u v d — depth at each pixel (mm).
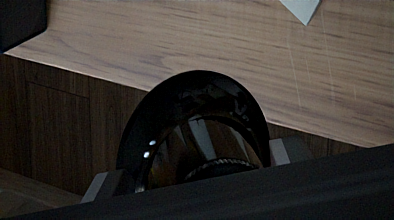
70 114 1769
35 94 1807
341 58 497
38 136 1842
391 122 492
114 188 151
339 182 93
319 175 96
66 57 616
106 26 586
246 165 152
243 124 173
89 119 1744
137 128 172
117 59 590
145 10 564
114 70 595
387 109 491
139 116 172
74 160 1804
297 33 507
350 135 509
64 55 616
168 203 97
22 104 1839
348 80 499
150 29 566
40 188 1853
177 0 547
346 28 489
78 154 1792
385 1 471
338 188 91
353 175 94
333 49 498
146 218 95
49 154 1841
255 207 91
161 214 95
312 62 508
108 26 585
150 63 575
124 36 580
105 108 1710
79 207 102
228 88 174
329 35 496
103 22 587
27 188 1852
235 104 174
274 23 514
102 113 1719
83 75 1715
